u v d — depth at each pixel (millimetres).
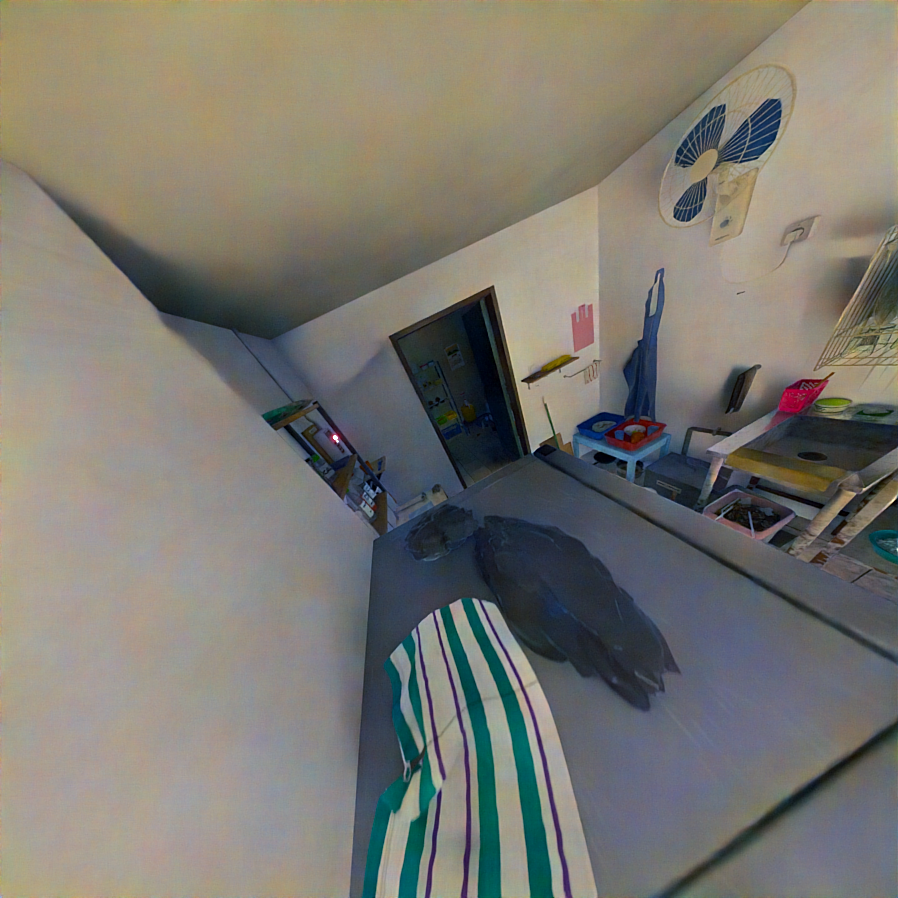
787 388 1060
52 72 235
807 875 130
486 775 202
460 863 171
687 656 212
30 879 116
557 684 232
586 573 255
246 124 349
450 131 536
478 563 353
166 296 599
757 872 136
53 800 130
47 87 242
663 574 270
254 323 982
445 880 166
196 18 246
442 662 279
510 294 1538
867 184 759
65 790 134
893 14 630
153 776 163
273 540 360
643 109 841
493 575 301
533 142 721
